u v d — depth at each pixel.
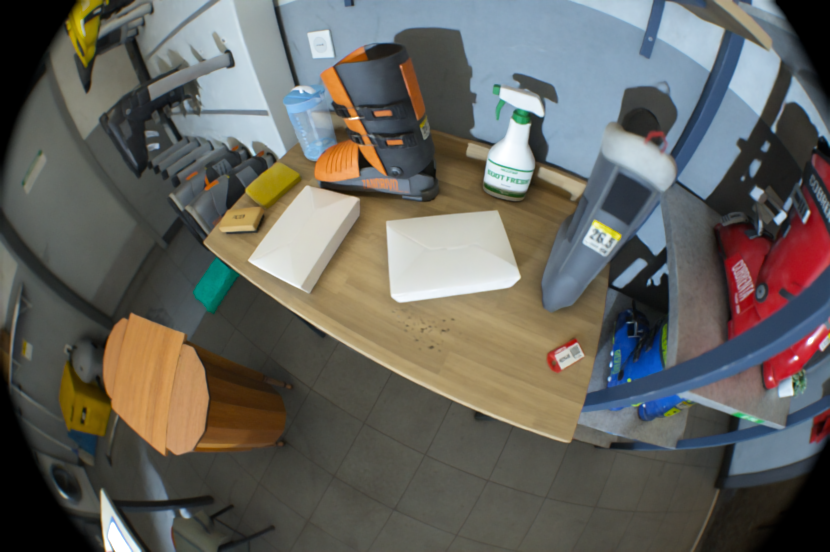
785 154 0.140
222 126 0.802
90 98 0.449
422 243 0.474
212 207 0.645
